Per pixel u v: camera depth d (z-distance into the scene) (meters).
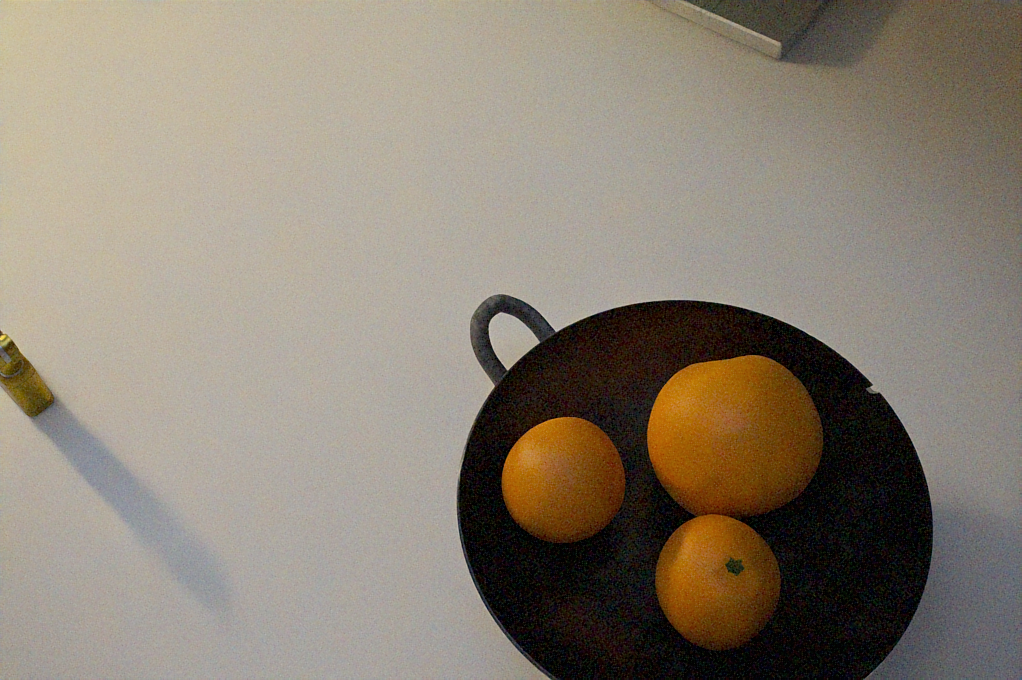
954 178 0.604
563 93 0.652
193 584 0.485
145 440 0.528
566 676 0.409
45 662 0.467
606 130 0.633
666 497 0.478
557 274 0.576
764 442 0.419
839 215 0.591
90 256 0.595
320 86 0.663
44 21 0.710
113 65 0.682
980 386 0.528
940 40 0.668
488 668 0.460
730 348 0.495
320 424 0.530
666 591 0.421
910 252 0.576
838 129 0.628
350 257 0.587
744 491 0.423
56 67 0.684
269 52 0.683
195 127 0.648
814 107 0.638
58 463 0.523
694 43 0.673
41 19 0.711
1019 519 0.488
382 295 0.572
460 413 0.530
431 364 0.547
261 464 0.518
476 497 0.453
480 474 0.459
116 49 0.691
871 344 0.544
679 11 0.683
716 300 0.563
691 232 0.588
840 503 0.464
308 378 0.545
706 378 0.434
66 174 0.630
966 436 0.513
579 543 0.466
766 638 0.437
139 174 0.628
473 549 0.435
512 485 0.440
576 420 0.449
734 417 0.421
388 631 0.470
